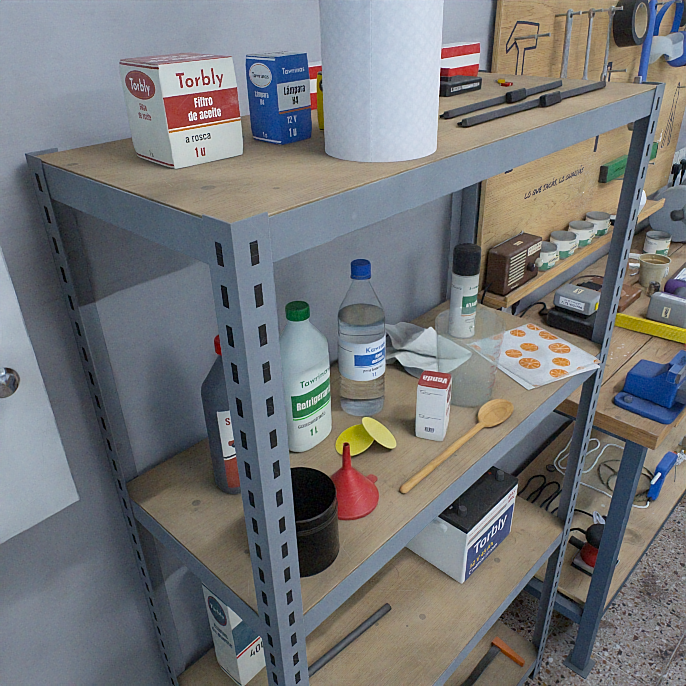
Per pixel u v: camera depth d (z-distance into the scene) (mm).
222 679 1210
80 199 659
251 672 1200
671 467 2103
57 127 745
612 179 1904
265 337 548
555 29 1428
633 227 1153
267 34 913
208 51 854
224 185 588
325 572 811
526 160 786
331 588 789
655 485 2084
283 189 571
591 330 1679
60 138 751
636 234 2378
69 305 798
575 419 1514
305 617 761
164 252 908
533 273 1613
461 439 1018
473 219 1396
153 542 1056
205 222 504
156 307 929
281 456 619
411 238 1340
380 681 1198
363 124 631
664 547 2212
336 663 1232
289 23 935
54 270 799
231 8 858
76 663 1045
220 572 815
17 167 727
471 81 1022
